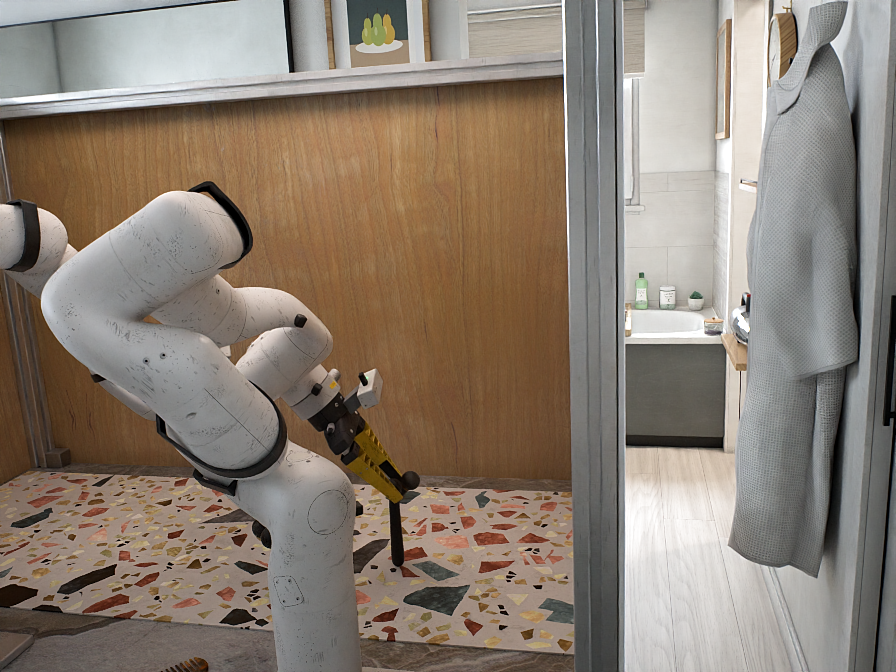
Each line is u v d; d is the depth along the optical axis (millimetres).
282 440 792
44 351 1775
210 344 750
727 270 3633
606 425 676
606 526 696
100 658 1064
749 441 1782
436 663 1021
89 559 1342
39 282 1076
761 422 1752
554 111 1437
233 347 1675
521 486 1567
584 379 671
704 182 4263
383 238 1555
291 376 1062
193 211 726
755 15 3327
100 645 1095
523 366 1554
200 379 729
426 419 1620
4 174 1681
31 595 1231
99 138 1633
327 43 2229
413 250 1548
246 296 971
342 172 1543
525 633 1071
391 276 1569
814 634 1950
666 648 2297
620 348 659
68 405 1793
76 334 698
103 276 713
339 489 830
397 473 1248
